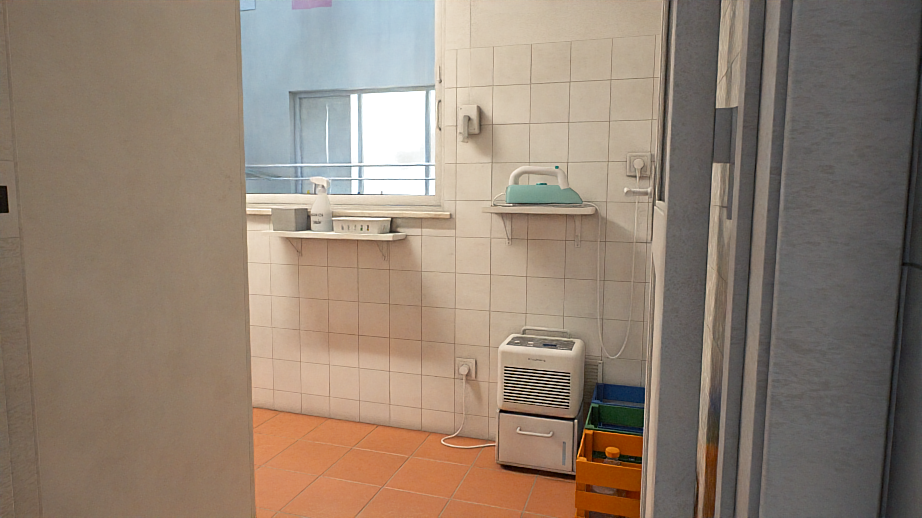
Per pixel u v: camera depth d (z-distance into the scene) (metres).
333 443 2.379
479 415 2.426
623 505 1.556
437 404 2.479
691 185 0.538
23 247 0.790
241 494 1.373
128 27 1.025
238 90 1.310
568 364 2.042
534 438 2.109
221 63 1.252
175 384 1.163
